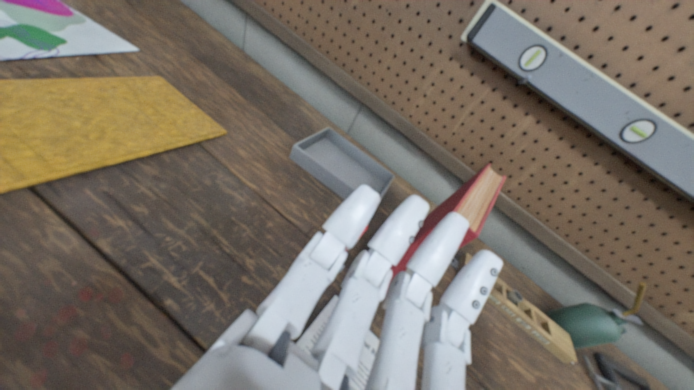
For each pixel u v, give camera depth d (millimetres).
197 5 652
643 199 394
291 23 533
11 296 182
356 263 88
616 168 391
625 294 470
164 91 393
